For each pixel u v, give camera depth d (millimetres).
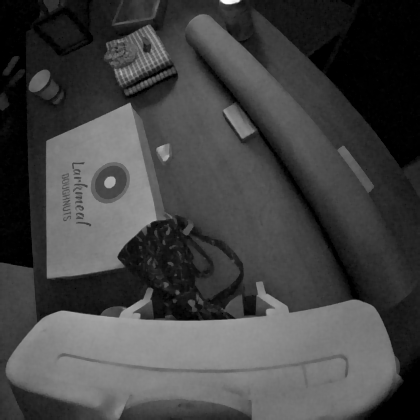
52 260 499
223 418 55
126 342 117
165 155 536
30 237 1542
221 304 336
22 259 1478
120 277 465
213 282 365
